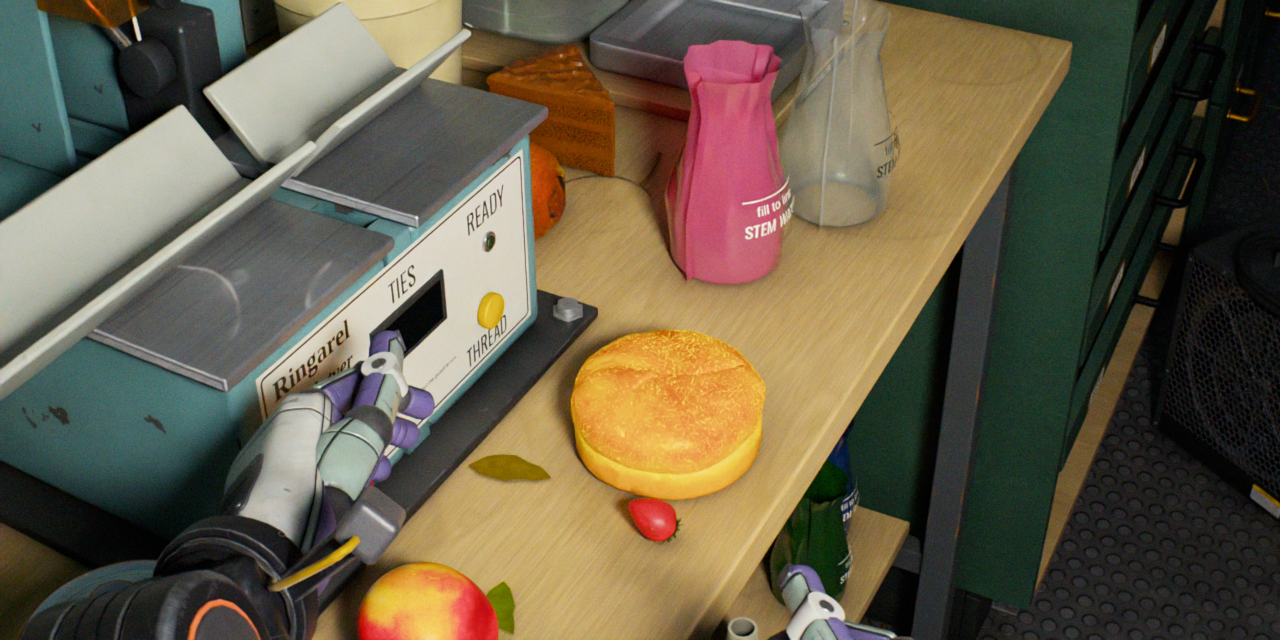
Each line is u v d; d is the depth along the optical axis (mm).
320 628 811
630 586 832
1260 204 2622
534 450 928
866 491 1767
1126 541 1956
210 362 743
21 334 749
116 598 520
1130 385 2223
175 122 861
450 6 1173
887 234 1114
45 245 778
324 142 856
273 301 785
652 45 1341
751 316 1036
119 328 768
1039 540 1676
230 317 774
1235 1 2111
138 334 763
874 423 1715
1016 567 1710
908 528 1695
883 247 1100
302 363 793
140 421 804
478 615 749
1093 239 1473
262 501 615
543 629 808
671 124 1257
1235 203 2627
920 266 1079
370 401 681
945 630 1730
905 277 1068
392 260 848
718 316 1037
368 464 655
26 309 757
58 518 873
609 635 803
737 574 851
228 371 737
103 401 813
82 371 810
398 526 531
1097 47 1380
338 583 828
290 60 931
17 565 852
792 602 612
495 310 947
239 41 1008
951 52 1353
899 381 1670
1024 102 1274
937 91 1293
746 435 893
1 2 862
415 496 885
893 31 1390
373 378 693
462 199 896
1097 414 2018
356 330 830
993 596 1746
